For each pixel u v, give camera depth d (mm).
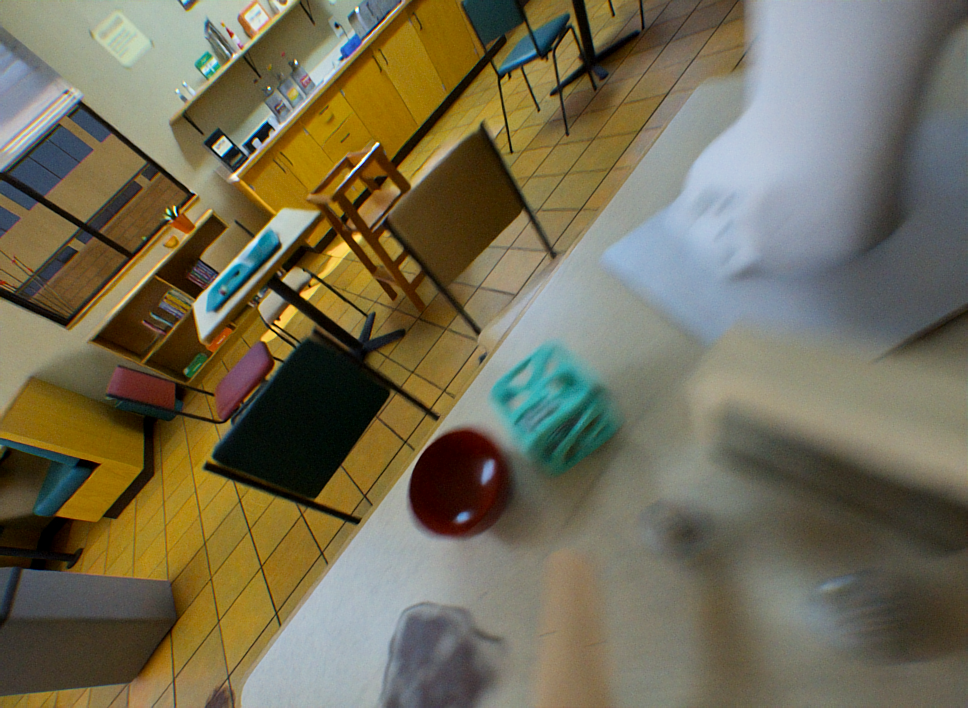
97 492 2787
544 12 4108
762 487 284
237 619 1624
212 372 3625
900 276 298
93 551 2859
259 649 1469
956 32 401
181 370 3725
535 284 1035
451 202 884
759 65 264
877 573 232
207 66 2991
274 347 3101
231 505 2147
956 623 207
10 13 2423
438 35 3701
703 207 376
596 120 2254
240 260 1624
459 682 324
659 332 401
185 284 3501
